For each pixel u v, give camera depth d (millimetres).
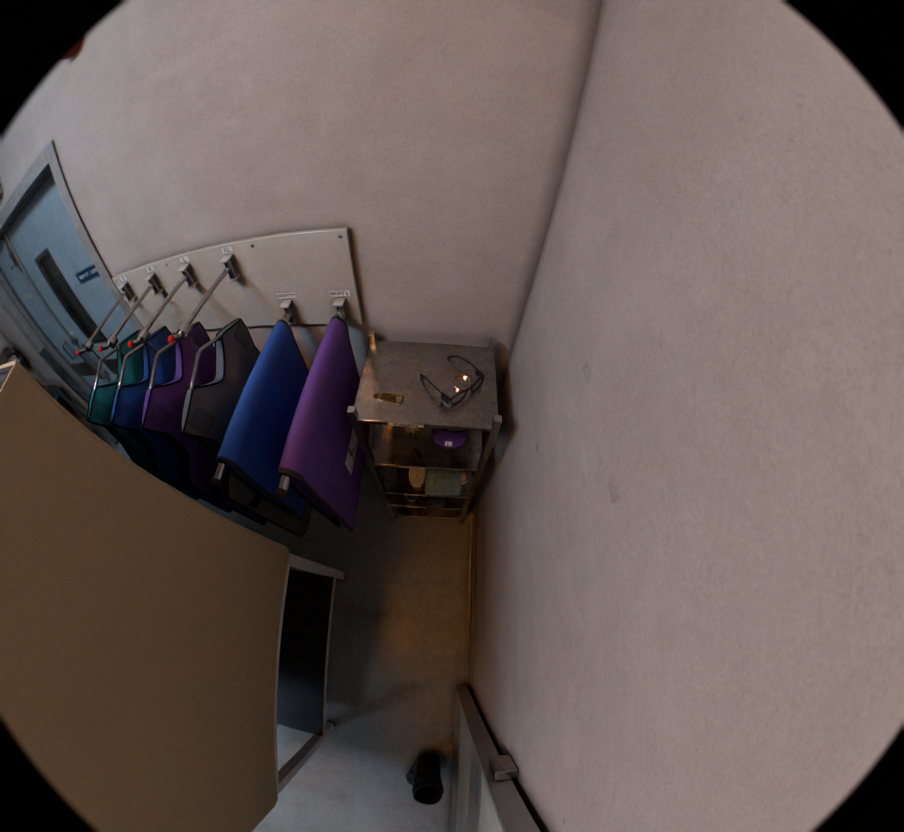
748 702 100
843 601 63
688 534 229
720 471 200
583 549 442
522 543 778
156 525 360
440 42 292
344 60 309
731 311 184
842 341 84
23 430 116
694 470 233
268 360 760
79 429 211
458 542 1764
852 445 80
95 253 508
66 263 539
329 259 738
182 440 742
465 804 598
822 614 75
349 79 351
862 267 55
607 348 413
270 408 787
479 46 299
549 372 669
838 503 86
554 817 246
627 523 336
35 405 134
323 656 1183
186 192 488
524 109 418
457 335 1017
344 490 974
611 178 347
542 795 318
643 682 229
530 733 471
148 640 278
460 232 698
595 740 263
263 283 784
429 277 822
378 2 196
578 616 416
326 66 314
